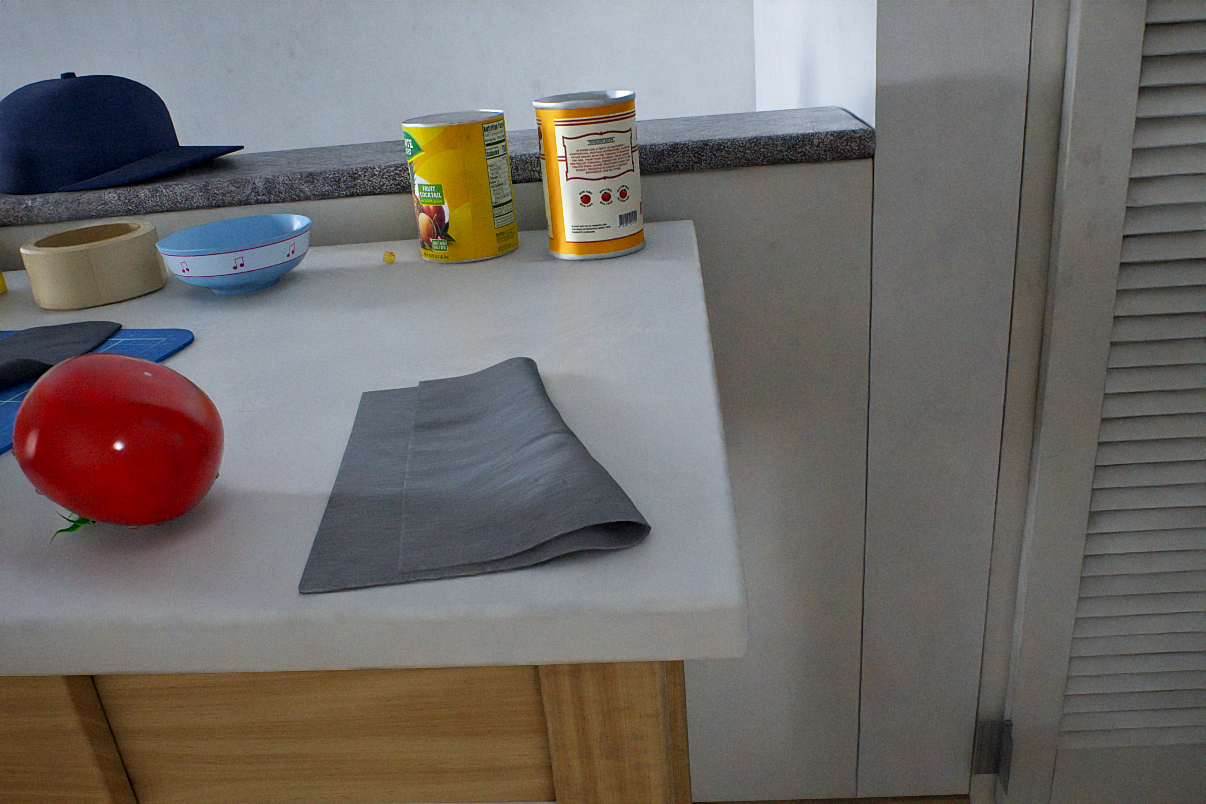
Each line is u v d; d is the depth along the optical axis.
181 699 0.385
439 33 1.820
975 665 0.987
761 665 1.002
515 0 1.790
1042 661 0.956
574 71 1.833
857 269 0.836
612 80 1.836
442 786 0.395
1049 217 0.809
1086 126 0.759
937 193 0.807
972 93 0.774
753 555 0.952
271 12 1.822
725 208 0.822
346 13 1.816
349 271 0.734
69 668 0.329
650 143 0.800
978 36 0.757
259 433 0.457
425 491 0.379
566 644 0.312
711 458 0.394
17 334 0.634
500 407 0.441
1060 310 0.818
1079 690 0.970
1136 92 0.746
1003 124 0.782
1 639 0.326
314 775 0.397
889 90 0.777
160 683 0.383
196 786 0.403
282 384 0.517
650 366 0.495
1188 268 0.805
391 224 0.845
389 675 0.374
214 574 0.342
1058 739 0.999
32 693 0.367
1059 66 0.762
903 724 1.022
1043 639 0.946
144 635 0.321
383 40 1.831
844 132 0.784
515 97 1.858
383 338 0.575
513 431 0.409
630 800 0.376
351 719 0.384
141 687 0.384
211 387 0.522
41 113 0.843
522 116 1.871
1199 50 0.732
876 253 0.830
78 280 0.692
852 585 0.959
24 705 0.370
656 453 0.402
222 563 0.349
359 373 0.522
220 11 1.826
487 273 0.693
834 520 0.932
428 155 0.701
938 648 0.982
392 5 1.806
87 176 0.852
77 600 0.333
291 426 0.462
